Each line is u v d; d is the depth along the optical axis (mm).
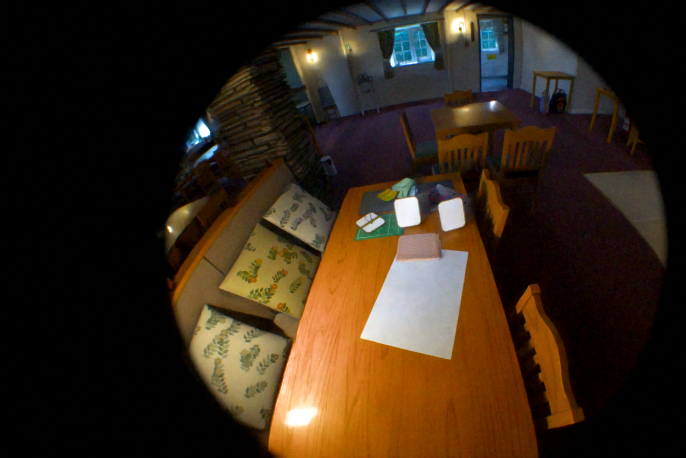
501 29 6510
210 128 5211
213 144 5334
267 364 853
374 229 1054
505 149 1560
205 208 1484
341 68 5353
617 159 2545
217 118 1285
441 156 1587
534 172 1754
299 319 1128
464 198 1103
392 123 4836
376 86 5848
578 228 1835
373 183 2959
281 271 1110
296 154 1666
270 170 1351
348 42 5008
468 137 1487
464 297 742
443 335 663
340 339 703
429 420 513
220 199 1638
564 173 2458
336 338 708
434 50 5164
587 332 1240
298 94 5551
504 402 513
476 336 645
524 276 1601
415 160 2348
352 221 1149
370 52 5225
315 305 812
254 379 780
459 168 1928
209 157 3282
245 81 1152
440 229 999
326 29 3959
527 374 1154
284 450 482
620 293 1359
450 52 5225
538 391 1083
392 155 3523
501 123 1867
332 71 5389
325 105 5553
